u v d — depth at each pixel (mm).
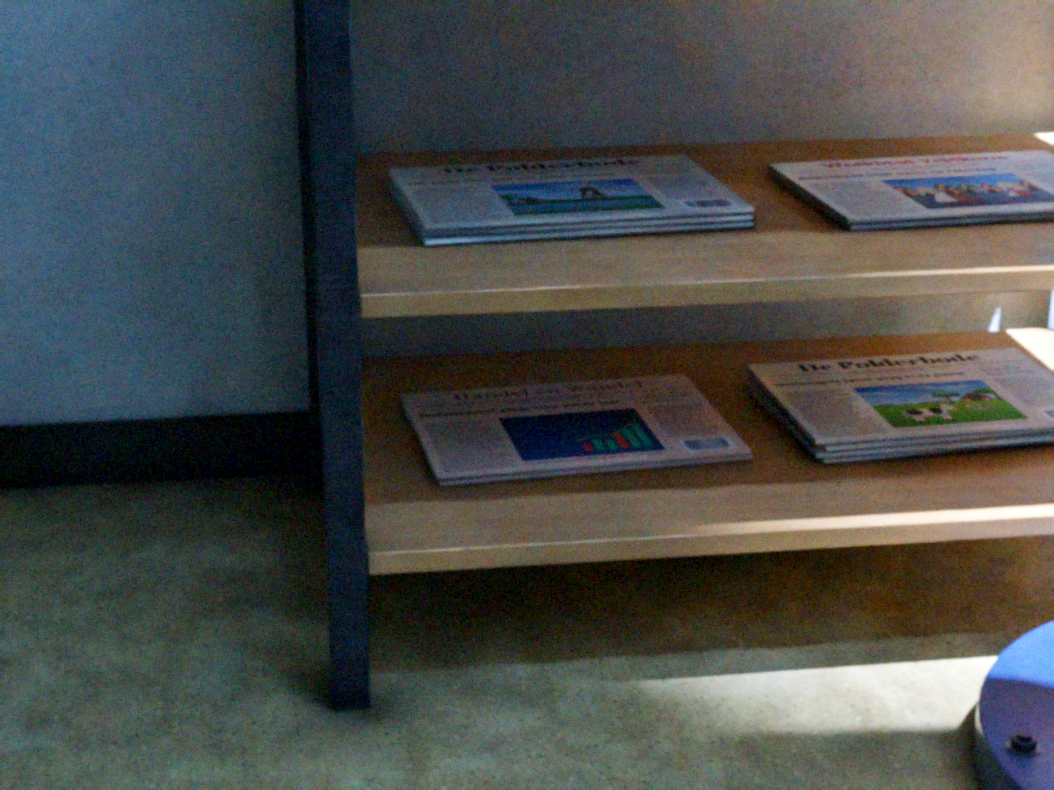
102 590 1762
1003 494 1630
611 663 1631
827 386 1819
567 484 1649
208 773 1461
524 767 1470
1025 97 2009
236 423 2001
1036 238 1595
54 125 1874
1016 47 1988
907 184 1725
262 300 1966
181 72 1874
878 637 1677
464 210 1608
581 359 1965
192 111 1888
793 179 1742
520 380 1903
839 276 1489
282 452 2019
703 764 1475
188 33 1862
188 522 1910
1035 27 1984
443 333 2007
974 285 1507
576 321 2024
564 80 1932
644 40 1929
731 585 1776
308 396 2010
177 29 1859
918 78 1985
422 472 1674
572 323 2024
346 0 1354
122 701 1566
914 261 1528
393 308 1445
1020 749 1402
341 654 1534
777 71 1960
